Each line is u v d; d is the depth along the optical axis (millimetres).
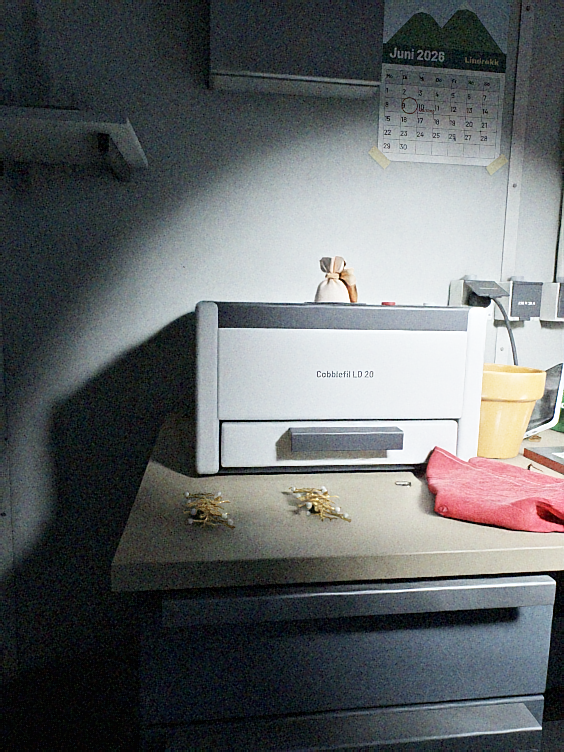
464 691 564
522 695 580
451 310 698
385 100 1056
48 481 1073
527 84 1087
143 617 507
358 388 694
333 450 671
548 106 1103
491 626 557
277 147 1044
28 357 1036
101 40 978
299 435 663
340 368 687
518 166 1108
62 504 1083
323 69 948
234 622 483
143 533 529
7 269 1010
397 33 1042
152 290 1049
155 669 515
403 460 713
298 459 694
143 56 991
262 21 924
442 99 1070
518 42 1075
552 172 1123
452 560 508
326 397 690
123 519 1103
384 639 543
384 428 692
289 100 1035
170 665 517
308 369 682
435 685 558
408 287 1116
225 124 1026
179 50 998
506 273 1136
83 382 1056
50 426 1059
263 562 483
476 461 699
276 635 527
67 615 1115
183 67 1002
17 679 1035
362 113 1056
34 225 1006
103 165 996
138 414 1078
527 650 567
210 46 919
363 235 1089
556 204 1133
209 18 914
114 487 1092
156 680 517
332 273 834
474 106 1080
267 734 526
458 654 557
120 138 821
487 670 564
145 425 1083
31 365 1039
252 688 531
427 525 563
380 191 1081
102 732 1090
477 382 714
